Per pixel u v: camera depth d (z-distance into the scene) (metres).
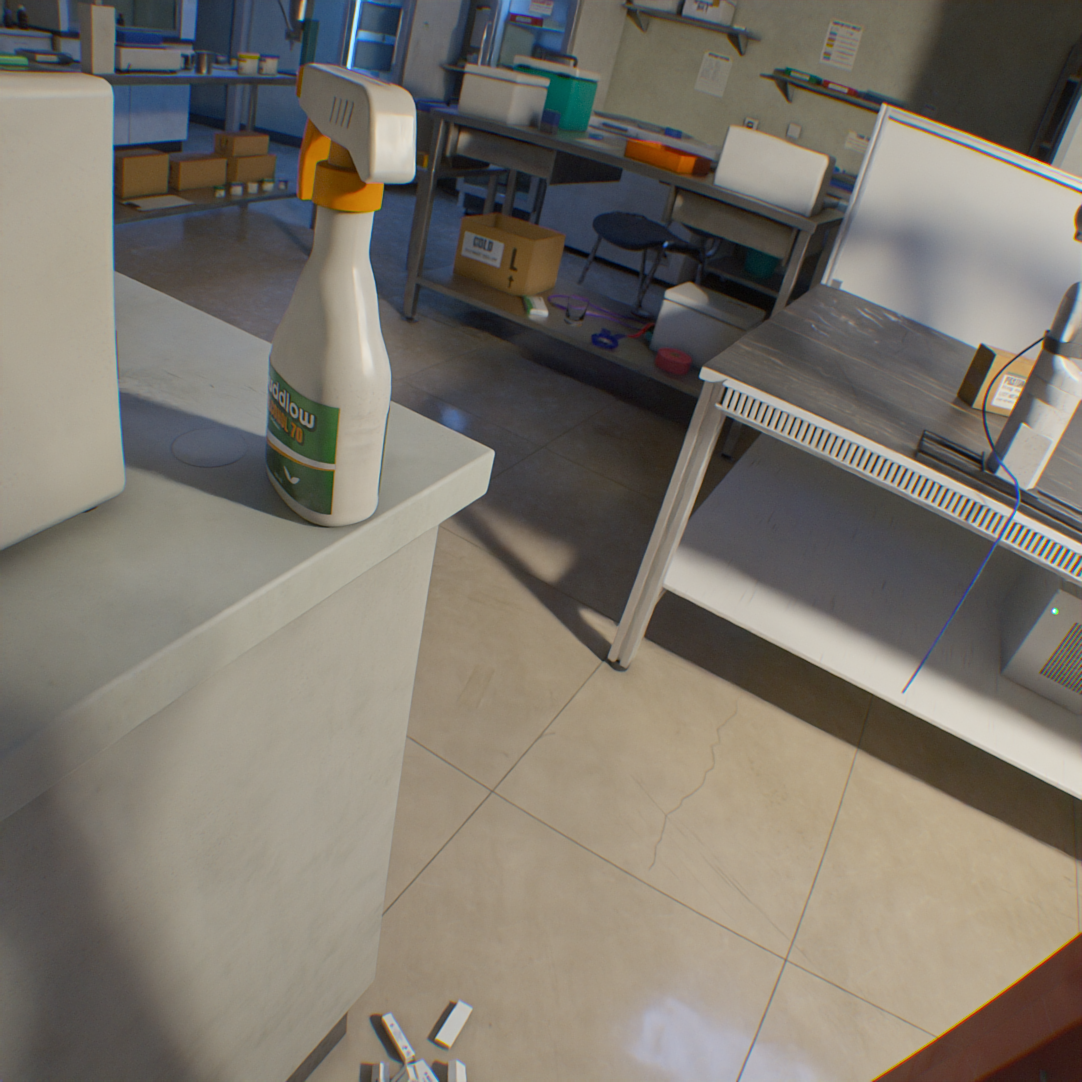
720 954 1.157
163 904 0.400
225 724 0.388
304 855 0.552
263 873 0.502
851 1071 1.005
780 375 1.359
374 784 0.615
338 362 0.353
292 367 0.364
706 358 2.785
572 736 1.502
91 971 0.358
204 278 3.136
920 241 2.039
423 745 1.404
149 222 3.709
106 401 0.336
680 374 2.722
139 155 3.227
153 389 0.484
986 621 1.743
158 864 0.380
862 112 4.091
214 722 0.378
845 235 2.118
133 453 0.419
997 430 1.449
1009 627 1.655
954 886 1.342
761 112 4.392
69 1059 0.371
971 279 2.008
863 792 1.520
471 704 1.515
